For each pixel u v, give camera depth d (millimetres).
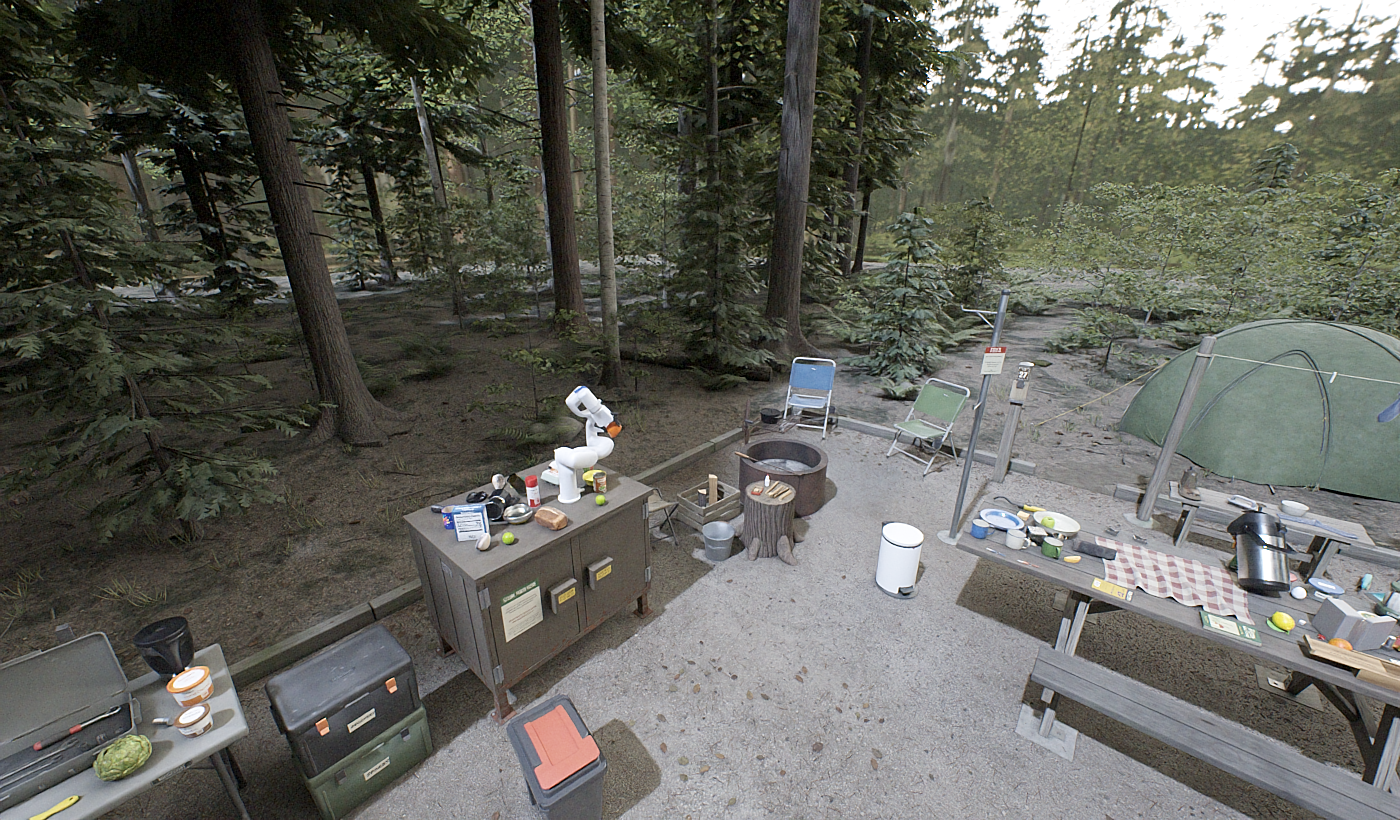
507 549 2452
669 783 2335
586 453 2799
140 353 3403
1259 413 5177
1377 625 2051
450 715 2667
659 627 3251
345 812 2210
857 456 5668
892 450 5820
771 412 5275
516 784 2332
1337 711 2669
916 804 2246
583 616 2881
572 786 1891
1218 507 3755
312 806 2248
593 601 2915
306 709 2034
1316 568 3516
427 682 2862
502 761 2435
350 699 2099
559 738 2009
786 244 8834
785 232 8784
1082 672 2378
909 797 2274
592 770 1946
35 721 1720
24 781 1592
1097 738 2530
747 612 3368
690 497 4490
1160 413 5790
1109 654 3031
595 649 3082
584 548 2758
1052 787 2312
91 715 1801
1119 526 4329
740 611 3384
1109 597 2414
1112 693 2270
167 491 3590
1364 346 4988
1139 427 5946
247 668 2827
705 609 3403
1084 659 2997
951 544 4084
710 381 7779
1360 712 2219
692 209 7452
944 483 5070
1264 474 4922
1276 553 2365
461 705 2723
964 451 5593
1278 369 5285
